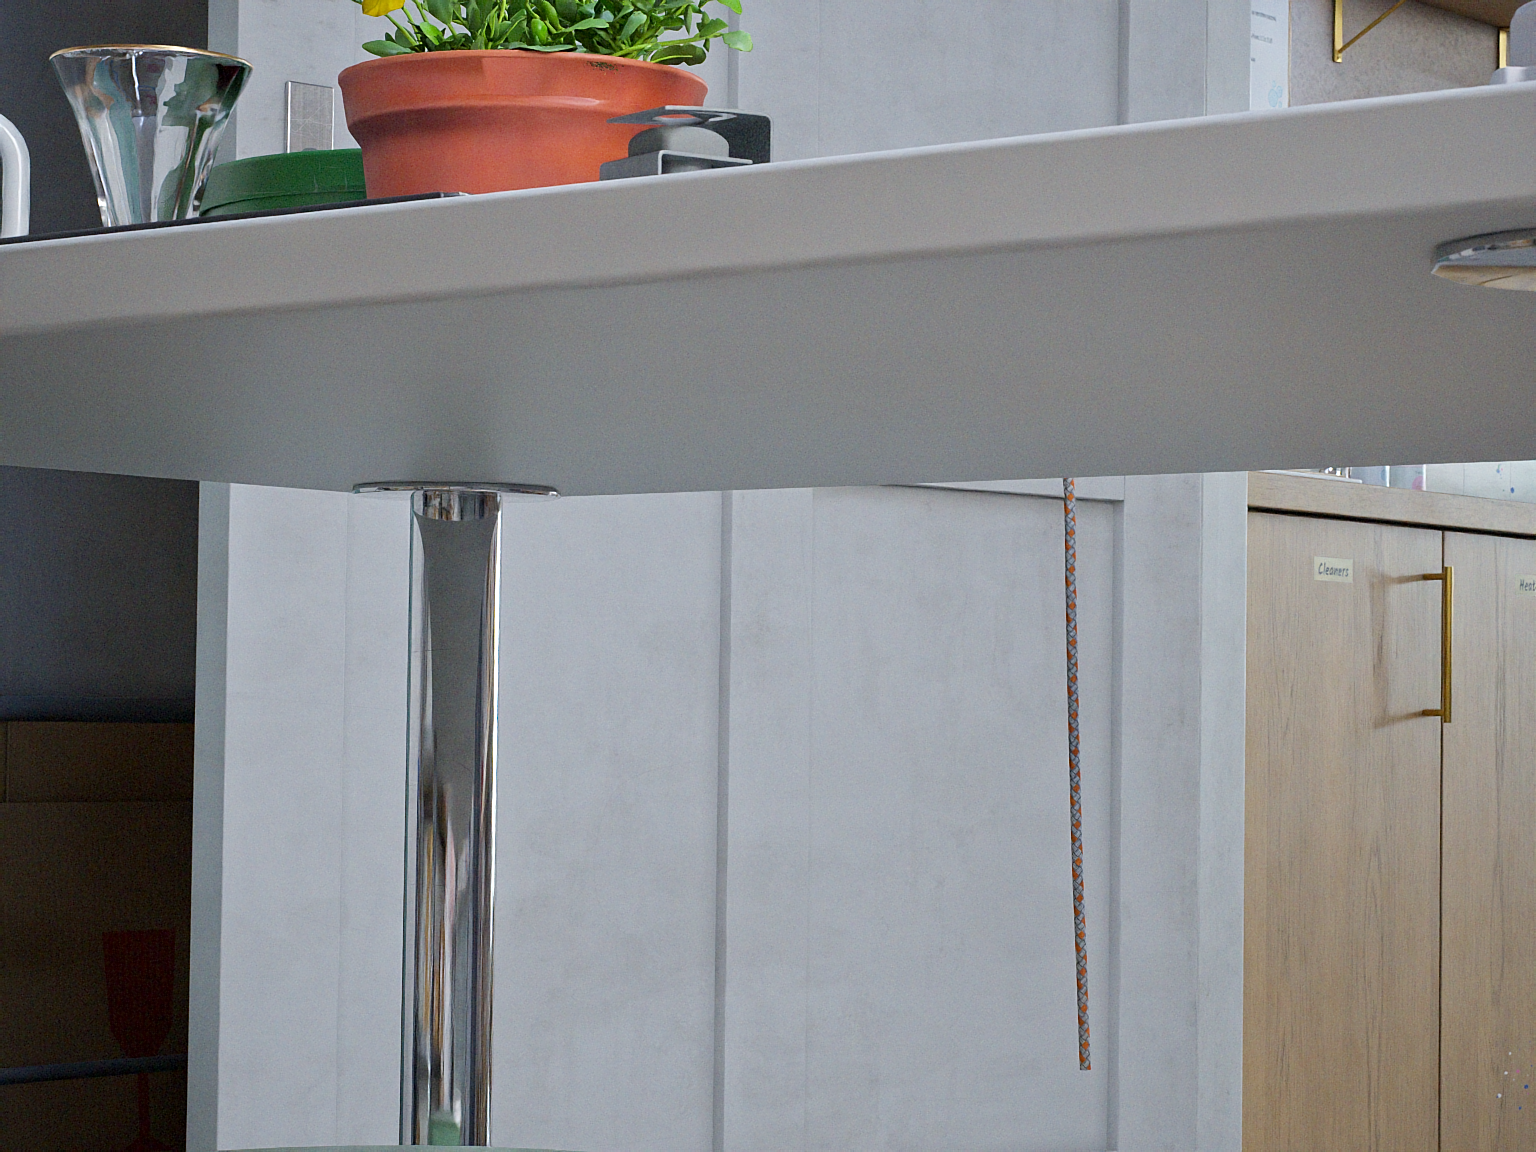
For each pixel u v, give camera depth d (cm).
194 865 272.2
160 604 369.5
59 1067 320.9
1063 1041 331.9
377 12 130.4
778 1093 306.4
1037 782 330.2
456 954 160.1
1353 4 551.6
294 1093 273.5
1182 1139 340.4
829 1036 312.3
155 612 369.0
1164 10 341.6
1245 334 95.5
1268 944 414.7
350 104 130.0
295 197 141.3
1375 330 94.2
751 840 304.9
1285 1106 417.0
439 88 126.4
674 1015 300.6
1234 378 107.4
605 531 296.6
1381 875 434.1
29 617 356.7
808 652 309.7
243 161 143.0
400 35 133.5
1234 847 355.8
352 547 279.7
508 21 130.3
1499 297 86.7
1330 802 425.5
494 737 161.6
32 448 142.2
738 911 303.8
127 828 350.8
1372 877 432.5
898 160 81.6
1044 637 331.2
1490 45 584.1
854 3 316.6
